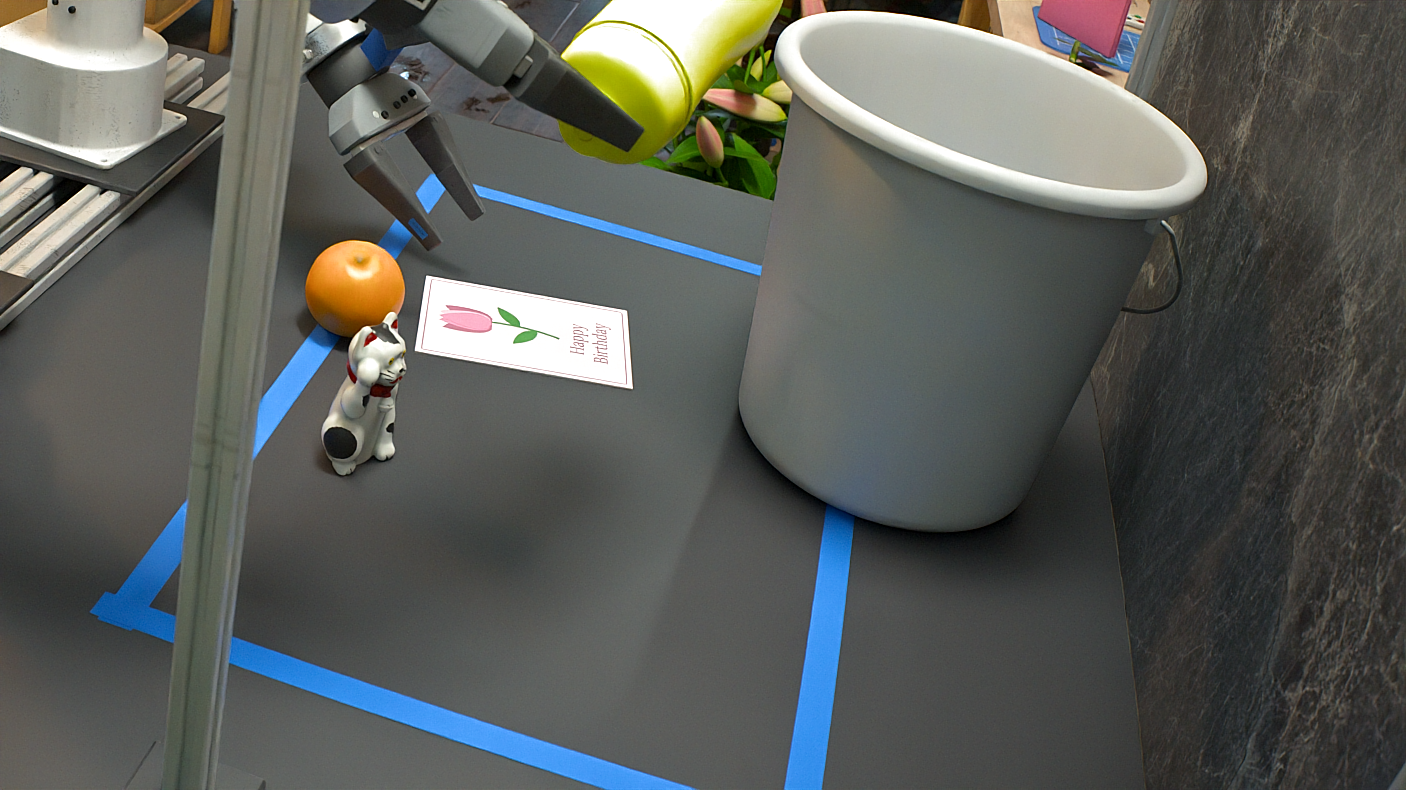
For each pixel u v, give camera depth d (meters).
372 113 1.160
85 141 1.273
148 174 1.266
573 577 0.950
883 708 0.875
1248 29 1.021
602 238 1.358
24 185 1.236
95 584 0.888
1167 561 0.923
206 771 0.723
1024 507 1.076
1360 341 0.700
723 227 1.412
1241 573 0.786
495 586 0.934
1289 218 0.852
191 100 1.500
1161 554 0.940
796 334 1.019
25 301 1.129
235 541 0.665
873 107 1.123
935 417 0.970
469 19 0.714
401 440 1.054
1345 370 0.711
